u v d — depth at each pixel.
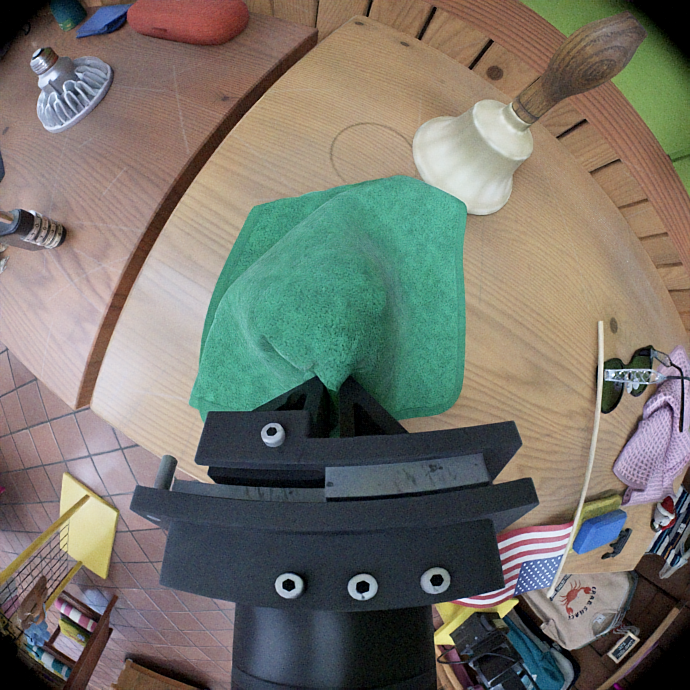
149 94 0.177
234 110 0.195
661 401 0.212
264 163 0.162
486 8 0.109
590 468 0.200
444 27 0.146
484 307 0.187
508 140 0.124
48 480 0.926
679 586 0.359
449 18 0.134
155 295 0.158
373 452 0.070
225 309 0.144
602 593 0.602
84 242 0.181
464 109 0.177
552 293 0.196
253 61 0.188
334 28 0.190
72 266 0.181
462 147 0.144
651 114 0.096
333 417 0.120
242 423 0.079
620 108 0.116
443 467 0.067
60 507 0.915
